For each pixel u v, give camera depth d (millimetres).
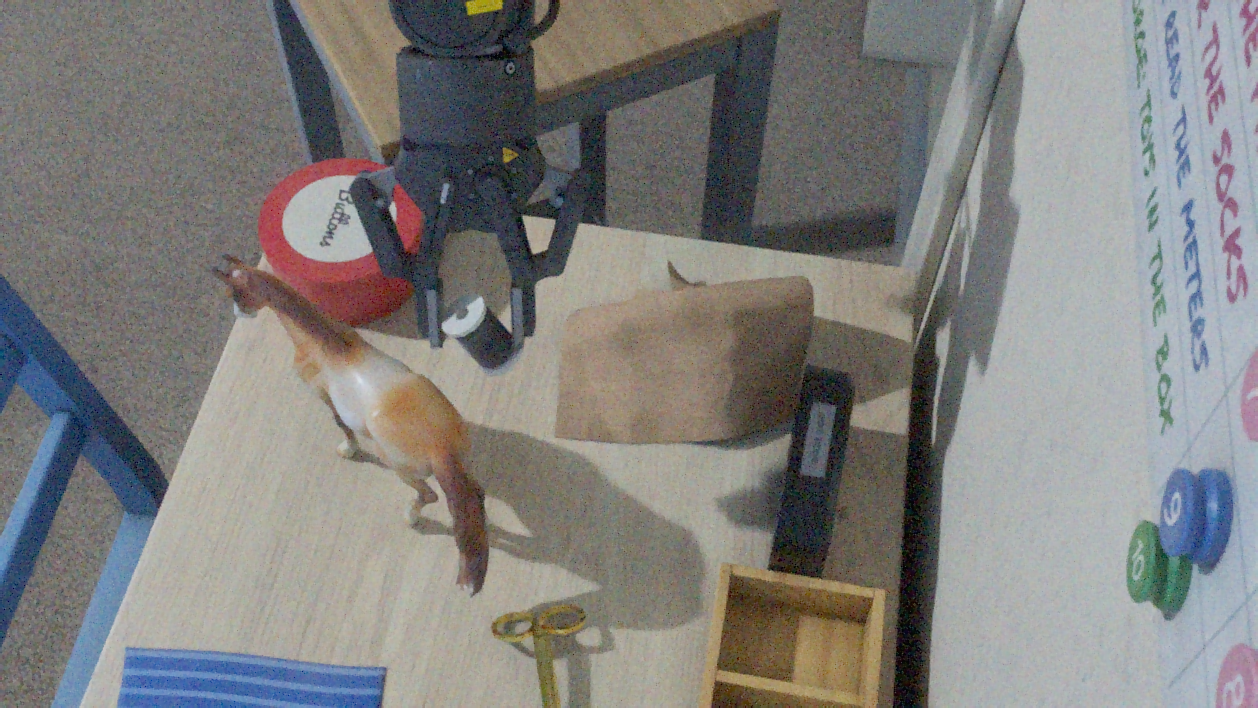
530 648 854
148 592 873
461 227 784
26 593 1670
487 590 876
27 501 1044
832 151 2095
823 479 830
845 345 986
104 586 1189
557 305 1004
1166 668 391
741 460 932
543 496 914
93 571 1687
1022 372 686
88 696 833
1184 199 437
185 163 2068
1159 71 487
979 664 688
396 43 1143
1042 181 705
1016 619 621
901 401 960
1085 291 581
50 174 2053
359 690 836
